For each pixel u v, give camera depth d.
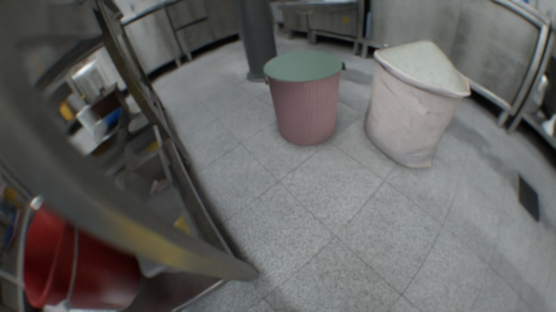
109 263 0.251
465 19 0.562
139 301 0.287
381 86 0.584
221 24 2.007
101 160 0.639
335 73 0.588
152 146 0.588
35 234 0.163
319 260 0.505
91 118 0.760
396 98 0.538
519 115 0.497
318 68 0.627
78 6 0.131
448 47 0.769
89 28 0.182
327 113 0.716
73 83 0.701
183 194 0.503
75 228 0.188
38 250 0.153
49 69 0.198
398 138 0.606
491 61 0.556
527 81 0.356
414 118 0.514
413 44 0.466
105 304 0.201
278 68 0.667
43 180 0.053
